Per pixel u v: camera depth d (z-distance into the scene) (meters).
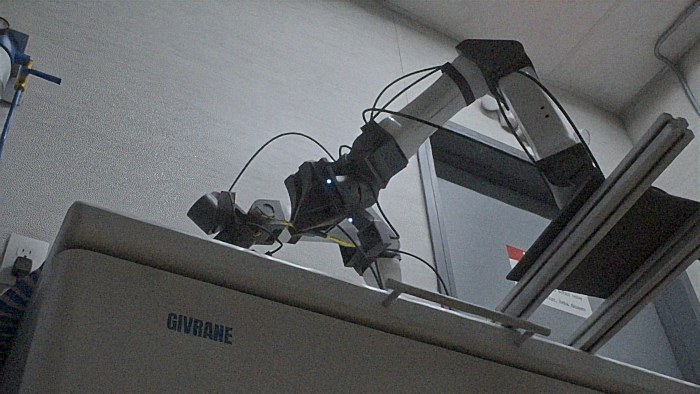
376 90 2.411
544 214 2.665
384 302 0.925
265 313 0.837
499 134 2.625
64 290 0.739
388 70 2.524
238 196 1.819
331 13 2.571
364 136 1.249
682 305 2.561
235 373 0.771
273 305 0.849
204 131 1.901
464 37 2.909
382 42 2.620
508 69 1.117
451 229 2.345
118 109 1.801
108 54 1.902
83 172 1.634
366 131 1.257
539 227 2.597
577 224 0.912
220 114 1.971
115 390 0.697
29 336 0.755
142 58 1.956
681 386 1.132
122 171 1.690
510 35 2.914
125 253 0.800
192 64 2.040
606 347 2.363
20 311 0.945
